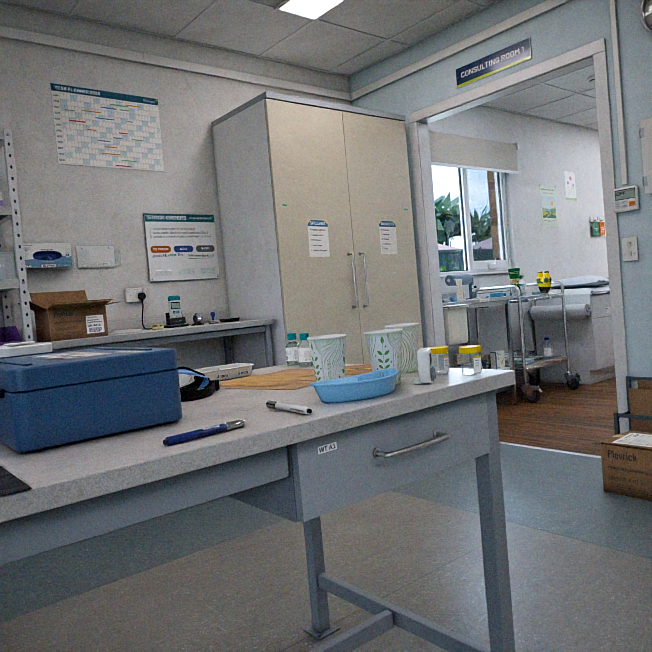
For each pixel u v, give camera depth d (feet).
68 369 2.986
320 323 11.587
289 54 13.252
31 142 10.290
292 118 11.296
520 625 5.794
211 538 8.672
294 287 11.224
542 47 10.991
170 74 11.917
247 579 7.273
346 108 12.120
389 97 13.932
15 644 6.252
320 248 11.630
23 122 10.220
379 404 3.417
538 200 20.004
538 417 14.514
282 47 12.856
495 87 11.757
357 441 3.437
